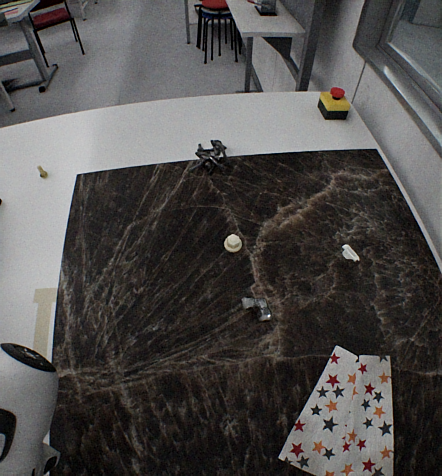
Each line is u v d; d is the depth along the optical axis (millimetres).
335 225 626
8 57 2269
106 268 572
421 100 685
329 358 483
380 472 378
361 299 538
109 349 490
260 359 485
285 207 650
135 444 409
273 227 623
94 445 404
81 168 718
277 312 528
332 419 428
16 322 509
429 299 534
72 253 589
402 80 736
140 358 484
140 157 734
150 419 431
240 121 808
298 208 649
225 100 863
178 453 404
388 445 399
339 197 666
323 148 755
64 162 731
